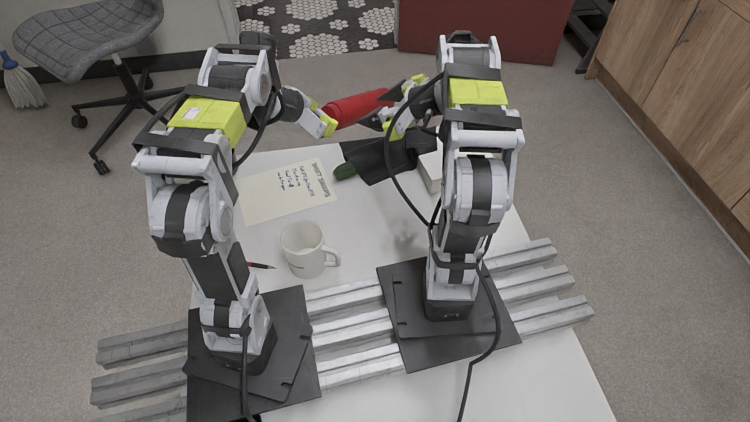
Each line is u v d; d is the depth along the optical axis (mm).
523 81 2542
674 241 1819
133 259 1763
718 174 1761
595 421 709
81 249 1793
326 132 711
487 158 532
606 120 2318
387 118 714
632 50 2143
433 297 719
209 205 483
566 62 2669
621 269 1733
